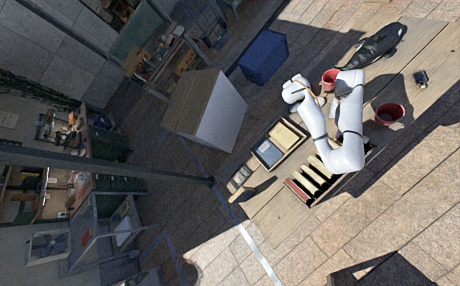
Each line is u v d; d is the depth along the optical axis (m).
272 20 2.507
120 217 2.472
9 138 2.552
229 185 1.199
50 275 1.754
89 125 3.075
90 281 1.936
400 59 0.883
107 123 3.821
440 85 0.771
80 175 2.314
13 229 1.826
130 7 6.422
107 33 4.175
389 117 0.828
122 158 3.439
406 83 0.839
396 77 0.869
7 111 2.882
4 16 3.177
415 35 0.880
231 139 2.094
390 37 0.866
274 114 1.179
